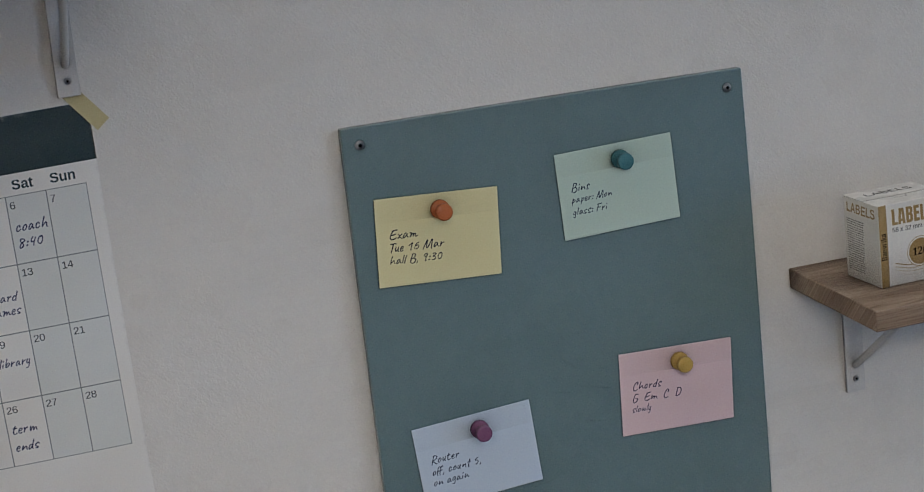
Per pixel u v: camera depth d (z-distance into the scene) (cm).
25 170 178.6
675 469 202.5
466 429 194.8
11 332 181.0
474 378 194.1
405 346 191.4
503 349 194.4
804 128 200.6
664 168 195.5
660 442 201.4
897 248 191.0
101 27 178.2
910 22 201.9
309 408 191.0
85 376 183.9
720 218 198.5
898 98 203.1
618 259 196.1
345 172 186.4
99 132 180.0
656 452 201.5
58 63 177.1
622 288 196.8
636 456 200.9
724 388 202.2
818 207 202.8
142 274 183.7
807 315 204.9
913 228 191.2
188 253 184.6
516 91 190.9
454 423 194.3
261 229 186.2
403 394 192.3
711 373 201.4
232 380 188.3
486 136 189.7
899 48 202.1
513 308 193.9
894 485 212.1
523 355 195.1
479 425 194.3
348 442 192.9
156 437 187.1
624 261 196.3
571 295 195.4
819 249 203.8
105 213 181.6
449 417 194.1
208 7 180.7
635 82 193.7
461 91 189.3
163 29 179.9
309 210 187.3
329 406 191.6
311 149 186.2
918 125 204.4
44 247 180.4
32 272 180.5
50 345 182.3
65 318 182.3
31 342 181.7
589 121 192.4
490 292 192.9
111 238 182.2
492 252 192.0
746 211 199.2
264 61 183.2
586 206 193.9
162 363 185.9
